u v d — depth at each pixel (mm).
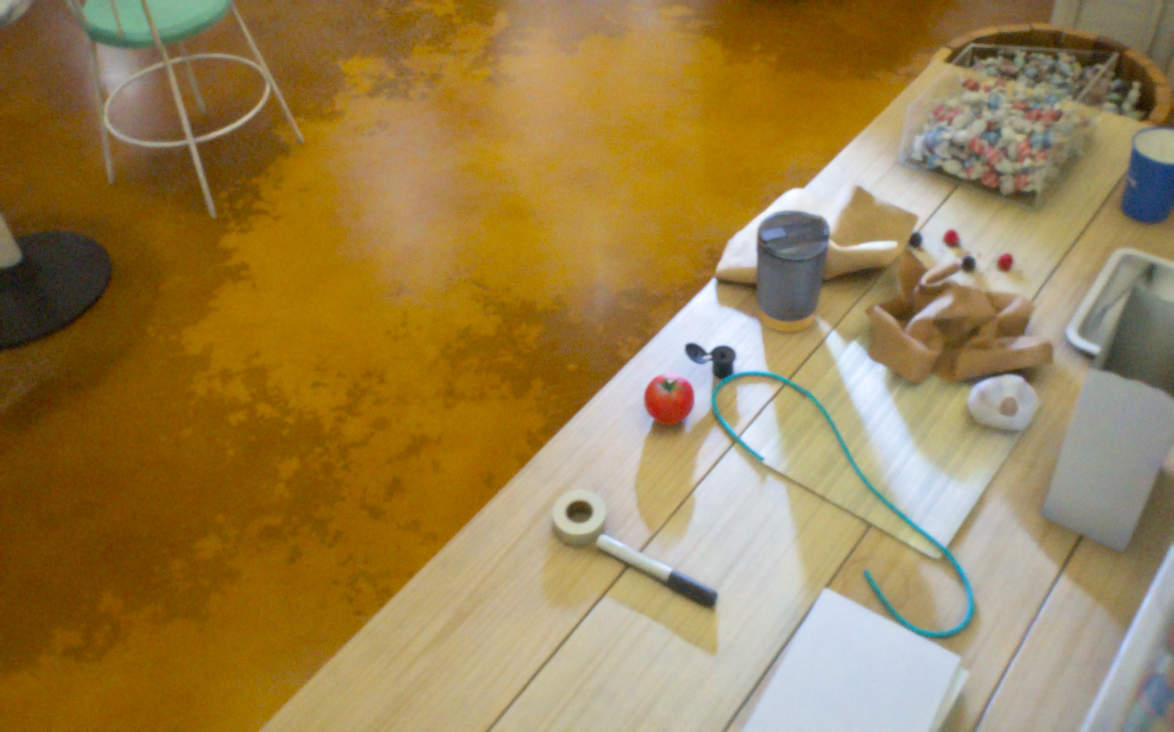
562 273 2731
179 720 1940
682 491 1197
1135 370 1136
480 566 1144
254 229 2931
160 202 3041
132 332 2667
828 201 1537
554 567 1137
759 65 3370
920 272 1385
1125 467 1059
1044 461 1200
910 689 975
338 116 3304
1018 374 1292
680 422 1268
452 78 3423
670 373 1264
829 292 1411
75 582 2160
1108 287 1379
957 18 3491
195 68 3550
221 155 3189
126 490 2317
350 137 3220
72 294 2744
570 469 1228
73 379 2564
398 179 3057
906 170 1585
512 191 2988
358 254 2831
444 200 2976
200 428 2430
